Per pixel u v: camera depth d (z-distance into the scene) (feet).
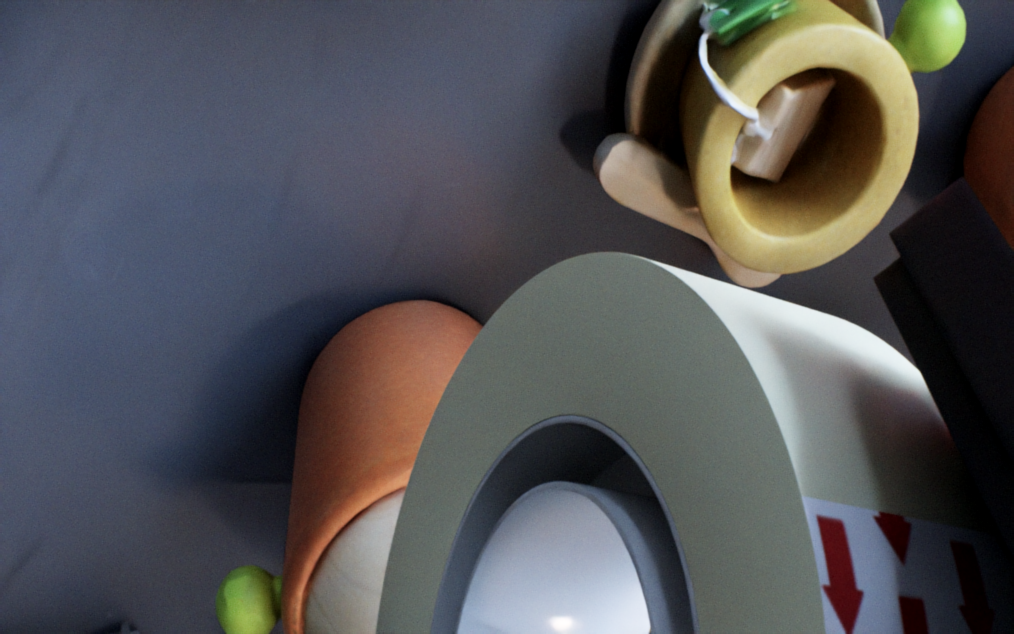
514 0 0.941
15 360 1.004
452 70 0.959
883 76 0.890
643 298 0.273
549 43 0.964
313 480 0.904
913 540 0.236
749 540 0.233
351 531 0.861
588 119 1.003
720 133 0.887
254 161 0.962
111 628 1.161
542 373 0.304
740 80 0.869
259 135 0.952
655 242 1.075
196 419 1.067
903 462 0.247
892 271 0.241
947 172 1.102
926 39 0.891
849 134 0.953
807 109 0.933
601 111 1.002
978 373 0.207
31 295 0.979
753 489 0.234
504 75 0.970
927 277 0.227
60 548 1.104
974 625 0.236
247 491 1.116
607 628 0.344
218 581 1.160
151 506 1.102
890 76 0.891
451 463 0.337
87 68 0.900
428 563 0.340
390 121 0.969
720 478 0.243
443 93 0.967
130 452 1.070
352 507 0.854
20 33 0.878
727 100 0.868
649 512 0.281
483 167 1.005
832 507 0.227
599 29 0.967
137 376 1.034
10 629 1.137
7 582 1.111
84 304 0.992
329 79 0.942
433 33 0.941
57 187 0.940
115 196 0.953
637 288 0.276
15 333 0.992
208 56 0.914
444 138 0.985
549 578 0.329
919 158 1.088
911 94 0.903
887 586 0.226
